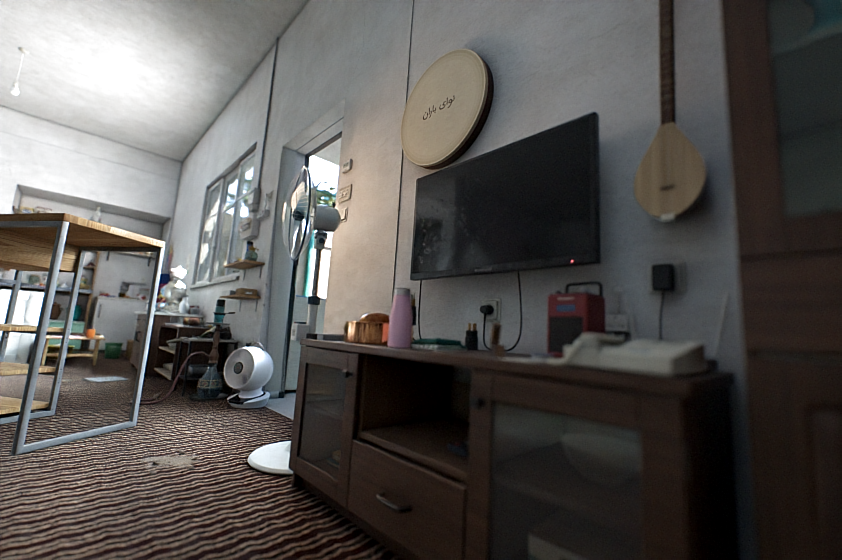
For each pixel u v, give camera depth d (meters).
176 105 4.714
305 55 2.962
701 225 0.905
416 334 1.577
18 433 1.456
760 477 0.502
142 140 5.703
